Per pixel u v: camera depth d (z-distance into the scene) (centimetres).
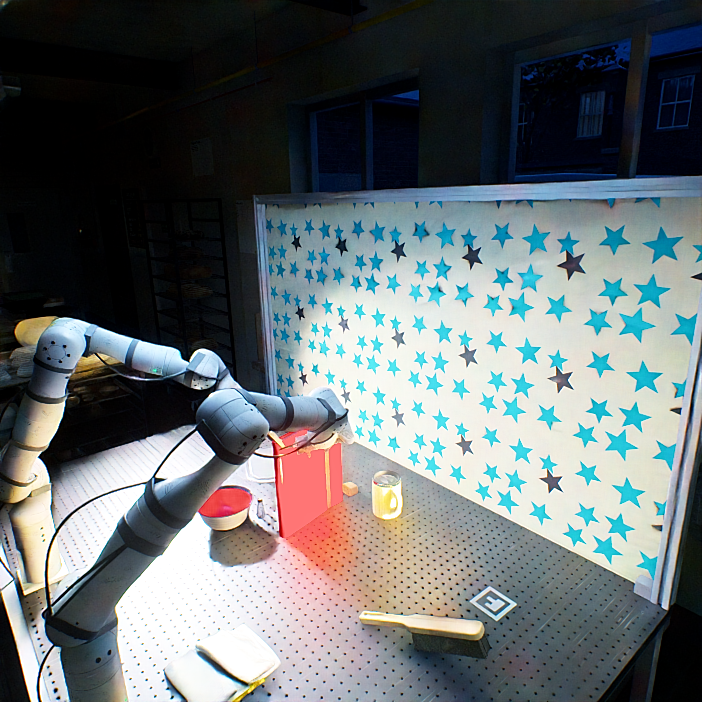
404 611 126.4
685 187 105.5
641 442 125.4
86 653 90.7
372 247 184.7
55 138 778.7
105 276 750.4
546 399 143.0
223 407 84.3
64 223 812.1
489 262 148.5
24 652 117.9
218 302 490.0
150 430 352.7
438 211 159.0
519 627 120.8
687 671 204.9
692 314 111.7
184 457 205.8
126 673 111.6
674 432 119.2
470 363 161.0
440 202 157.7
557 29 209.5
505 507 161.5
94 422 363.9
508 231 141.9
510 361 149.6
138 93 534.7
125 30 368.5
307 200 202.0
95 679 90.6
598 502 137.1
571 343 134.2
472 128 247.8
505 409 154.2
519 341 146.0
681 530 118.5
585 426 135.7
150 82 451.2
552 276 134.6
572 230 128.2
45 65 400.5
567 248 130.1
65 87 540.4
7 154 744.7
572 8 203.7
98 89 553.7
